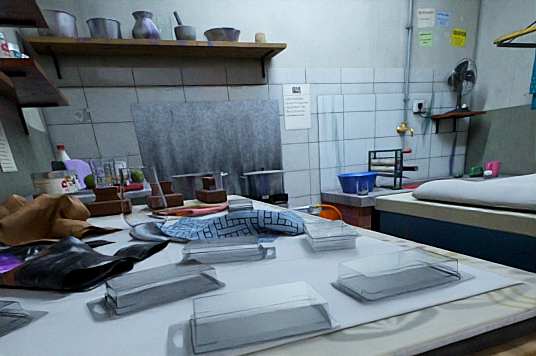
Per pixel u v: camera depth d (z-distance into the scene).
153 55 2.283
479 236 0.473
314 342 0.258
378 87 2.941
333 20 2.646
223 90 2.519
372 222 3.249
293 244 0.529
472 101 3.303
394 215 0.618
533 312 0.284
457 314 0.282
